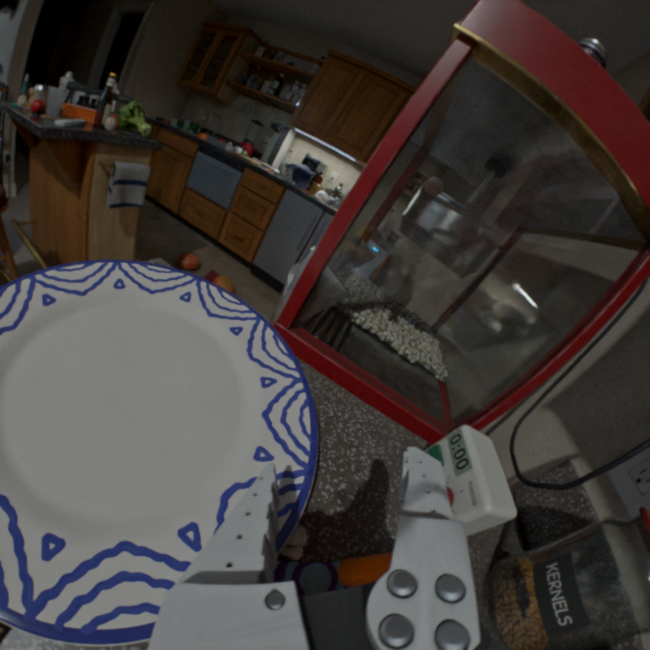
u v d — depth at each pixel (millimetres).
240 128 2004
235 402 160
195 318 191
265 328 219
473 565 155
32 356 86
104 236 815
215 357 178
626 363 214
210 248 2104
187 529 83
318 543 125
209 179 1786
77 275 132
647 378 175
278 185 1700
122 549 60
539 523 204
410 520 50
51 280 113
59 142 415
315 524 134
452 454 194
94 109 514
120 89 1220
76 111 468
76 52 949
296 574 103
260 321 222
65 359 101
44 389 83
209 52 1370
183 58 1418
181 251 1805
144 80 1305
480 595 131
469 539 177
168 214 2150
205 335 188
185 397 140
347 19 1034
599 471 141
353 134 1609
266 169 1749
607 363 246
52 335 103
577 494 184
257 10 1157
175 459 110
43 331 99
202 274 1744
